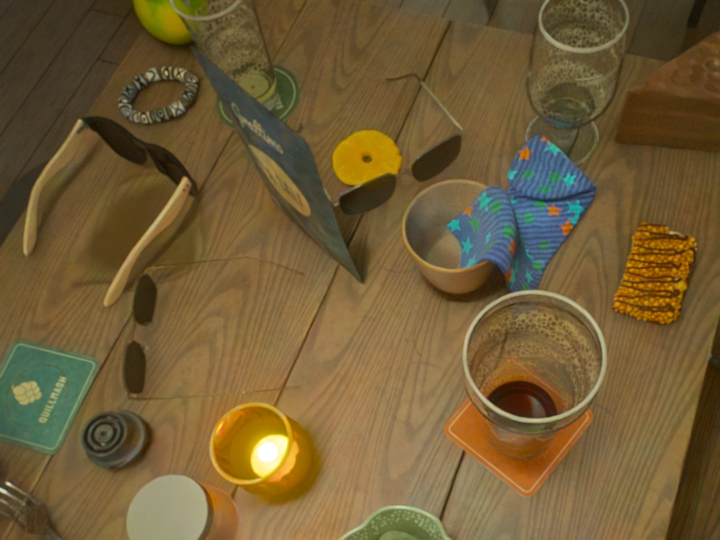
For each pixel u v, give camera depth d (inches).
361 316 20.63
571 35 19.83
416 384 19.66
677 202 21.10
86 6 69.79
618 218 21.08
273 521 18.56
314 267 21.42
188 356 20.66
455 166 22.35
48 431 20.09
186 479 16.87
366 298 20.84
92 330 21.30
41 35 68.81
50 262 22.40
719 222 20.71
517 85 23.36
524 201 21.29
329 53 24.69
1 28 69.71
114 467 19.56
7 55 68.19
